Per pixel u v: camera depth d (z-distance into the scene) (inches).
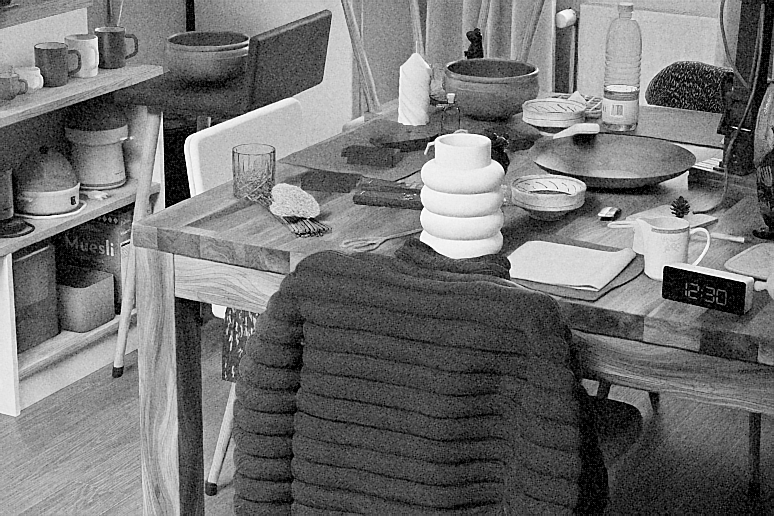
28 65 183.58
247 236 129.81
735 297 115.26
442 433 114.98
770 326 113.54
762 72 141.02
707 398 114.92
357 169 146.49
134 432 171.37
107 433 171.09
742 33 140.61
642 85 217.69
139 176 179.12
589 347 117.92
